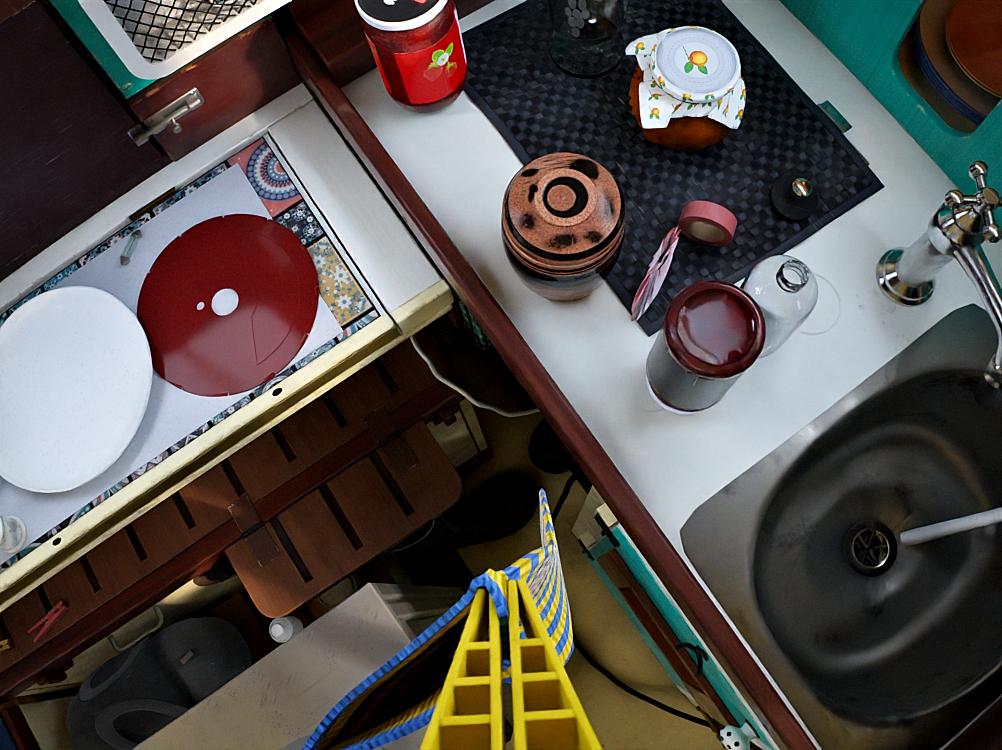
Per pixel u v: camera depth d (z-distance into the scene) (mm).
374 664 688
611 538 827
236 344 764
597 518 833
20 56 593
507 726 1250
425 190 762
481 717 140
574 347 710
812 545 790
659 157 754
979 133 663
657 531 629
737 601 640
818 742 604
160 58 660
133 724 1047
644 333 710
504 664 172
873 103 764
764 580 783
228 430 729
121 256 790
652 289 644
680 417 687
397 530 1001
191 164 829
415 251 783
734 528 657
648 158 755
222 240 797
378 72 805
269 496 1022
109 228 814
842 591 775
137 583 999
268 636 1248
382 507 1010
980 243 588
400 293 772
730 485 668
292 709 680
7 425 749
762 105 765
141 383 750
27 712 1089
